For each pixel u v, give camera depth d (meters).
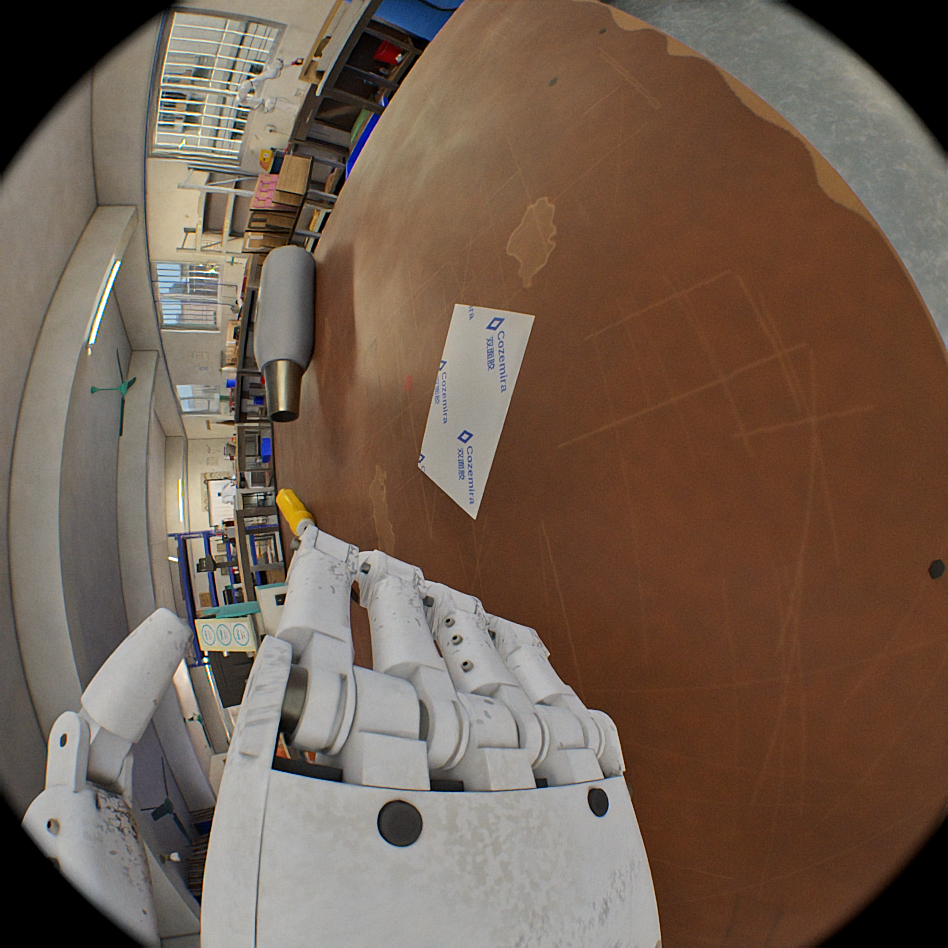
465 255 0.146
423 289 0.176
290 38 1.242
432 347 0.171
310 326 0.364
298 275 0.353
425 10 0.820
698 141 0.060
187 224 2.823
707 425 0.076
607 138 0.081
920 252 0.244
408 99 0.196
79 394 1.937
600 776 0.052
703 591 0.078
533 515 0.125
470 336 0.146
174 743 3.524
